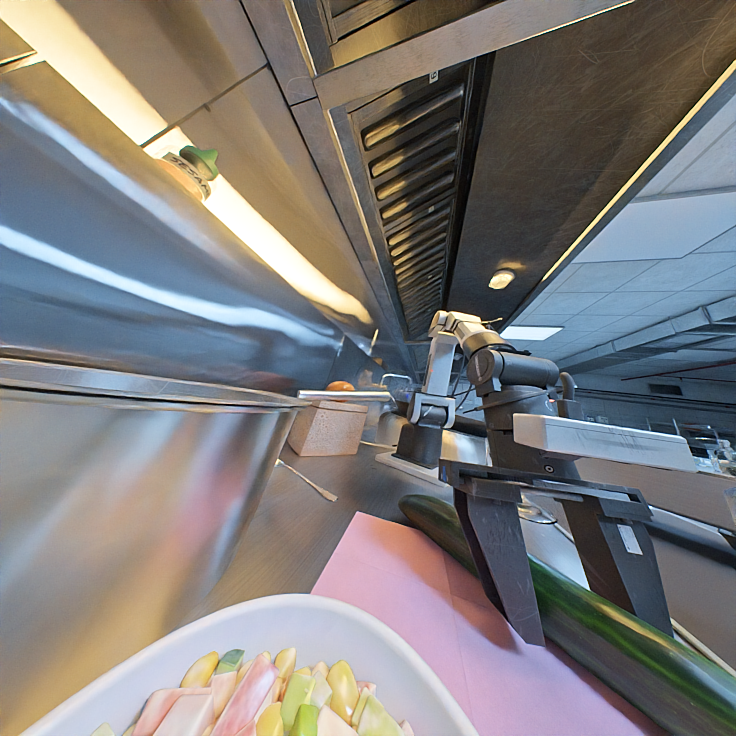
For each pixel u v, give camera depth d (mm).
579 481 141
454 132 681
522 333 3583
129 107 257
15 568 54
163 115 287
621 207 636
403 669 61
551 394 187
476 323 347
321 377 596
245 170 404
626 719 79
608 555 119
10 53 140
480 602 120
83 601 62
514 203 818
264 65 410
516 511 126
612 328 3036
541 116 583
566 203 741
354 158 594
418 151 675
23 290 157
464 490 134
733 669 102
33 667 55
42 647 57
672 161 1163
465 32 364
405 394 2715
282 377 441
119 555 68
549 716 77
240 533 116
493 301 1448
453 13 462
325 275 721
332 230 721
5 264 149
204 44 317
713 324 2186
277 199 485
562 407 125
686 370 3959
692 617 129
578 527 137
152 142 280
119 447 69
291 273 564
